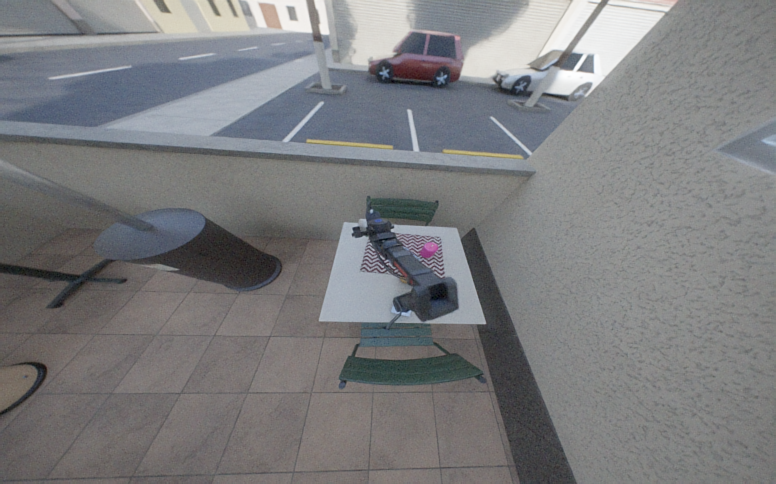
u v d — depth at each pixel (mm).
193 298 1326
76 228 1641
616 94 621
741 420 376
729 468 385
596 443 610
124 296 1300
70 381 998
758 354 364
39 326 1148
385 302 704
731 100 412
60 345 1095
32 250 1471
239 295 1364
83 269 1404
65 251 1489
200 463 852
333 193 1130
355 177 1000
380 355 1184
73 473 809
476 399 1076
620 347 567
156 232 776
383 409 1018
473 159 961
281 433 932
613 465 565
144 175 1014
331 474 859
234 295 1362
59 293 1238
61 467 816
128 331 1166
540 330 843
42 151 876
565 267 750
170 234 787
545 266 840
